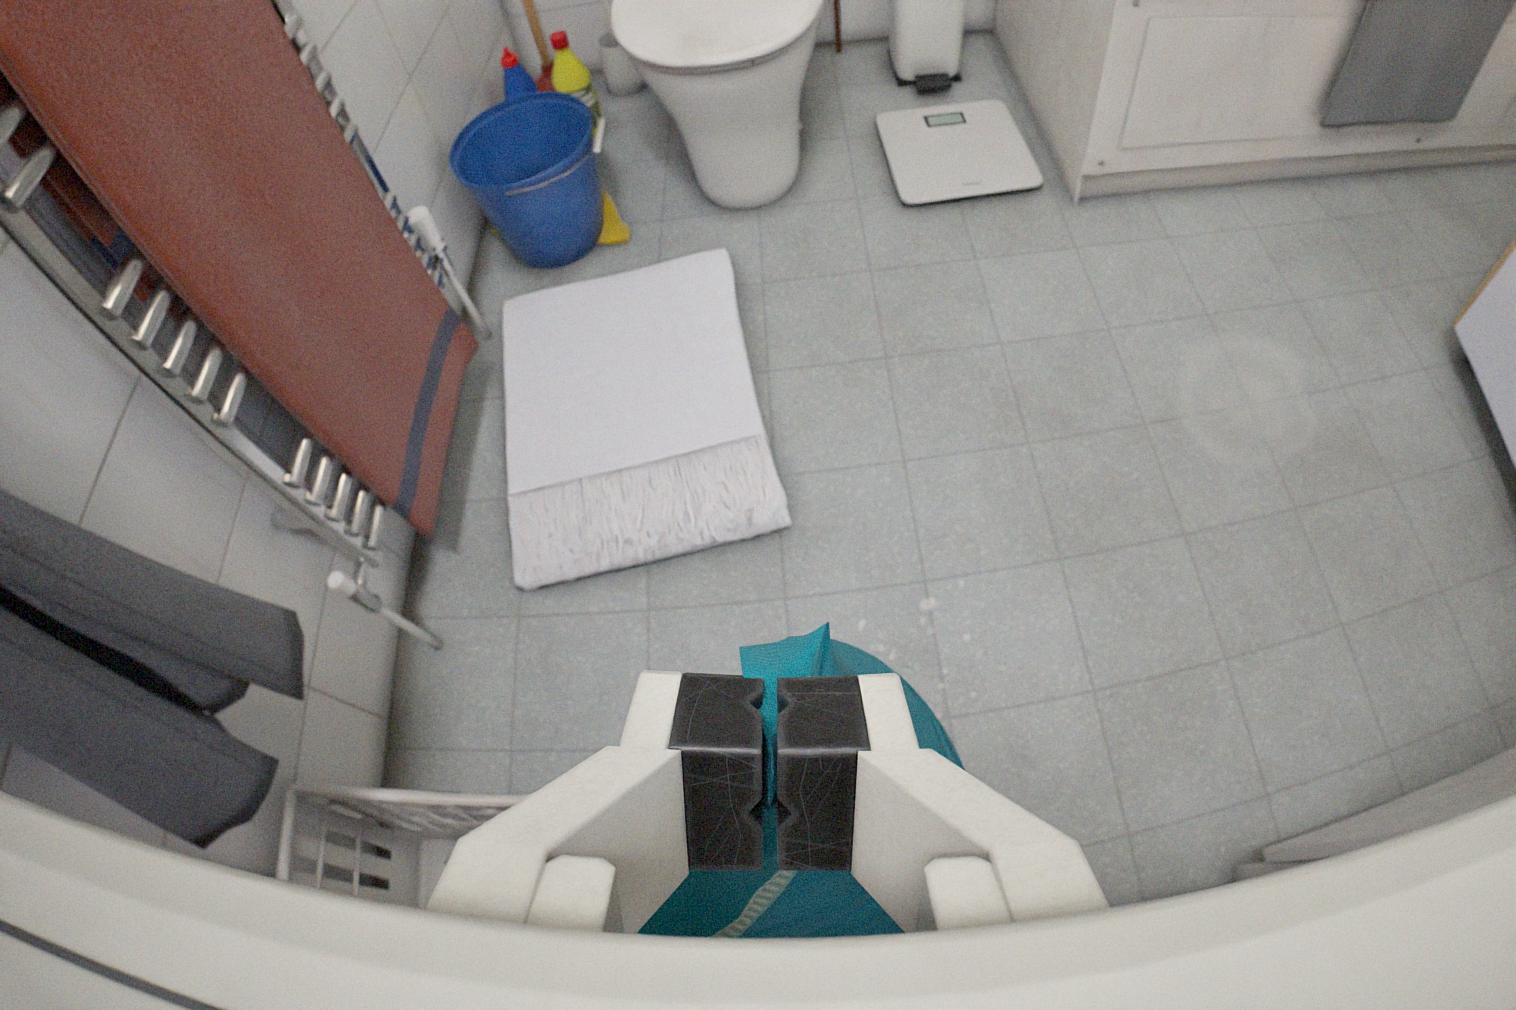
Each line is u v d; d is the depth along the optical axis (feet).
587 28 6.099
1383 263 4.725
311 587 2.724
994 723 3.073
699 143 4.721
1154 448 3.936
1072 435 4.016
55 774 1.296
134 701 1.209
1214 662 3.172
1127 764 2.909
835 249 4.945
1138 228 4.993
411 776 2.869
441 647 3.288
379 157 3.791
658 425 3.998
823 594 3.502
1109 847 2.682
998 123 5.606
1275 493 3.711
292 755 2.315
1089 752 2.959
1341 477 3.736
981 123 5.610
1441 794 1.992
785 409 4.185
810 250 4.946
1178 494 3.752
